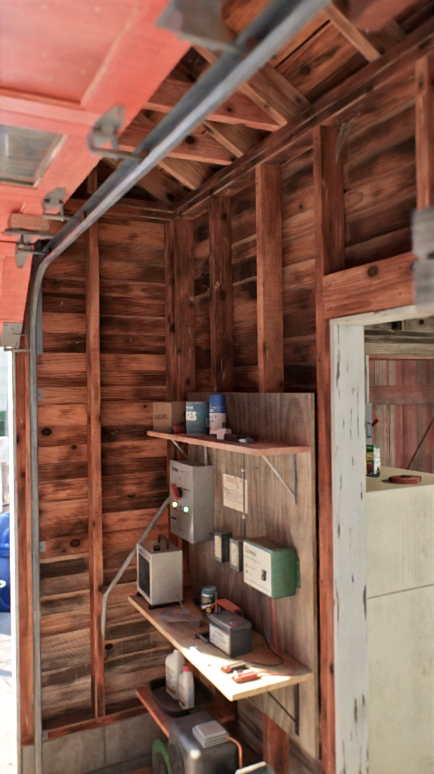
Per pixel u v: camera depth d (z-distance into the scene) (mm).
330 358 1890
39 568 2590
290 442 2062
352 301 1792
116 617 2962
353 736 1891
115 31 974
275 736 2266
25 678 2677
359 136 1896
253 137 2390
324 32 1843
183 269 2981
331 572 1900
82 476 2891
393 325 3761
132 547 2996
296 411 2028
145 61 1041
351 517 1892
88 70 1090
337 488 1868
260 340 2268
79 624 2881
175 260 2988
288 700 2093
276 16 873
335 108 1851
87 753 2798
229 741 2177
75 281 2878
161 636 3064
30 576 2688
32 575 2627
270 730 2257
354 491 1897
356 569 1900
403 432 3783
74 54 1038
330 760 1916
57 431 2838
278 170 2285
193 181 2761
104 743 2841
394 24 1697
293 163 2229
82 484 2888
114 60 1039
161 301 3072
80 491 2886
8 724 3311
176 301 2983
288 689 2092
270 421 2176
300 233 2194
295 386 2228
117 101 1181
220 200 2631
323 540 1937
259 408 2244
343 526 1878
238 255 2610
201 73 2253
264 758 2280
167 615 2443
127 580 2988
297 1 826
